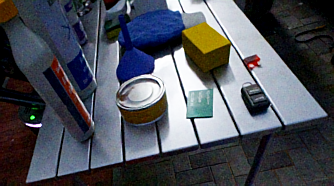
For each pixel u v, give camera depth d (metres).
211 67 0.473
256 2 1.617
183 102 0.445
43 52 0.366
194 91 0.451
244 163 1.144
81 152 0.438
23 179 1.477
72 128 0.416
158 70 0.526
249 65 0.450
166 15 0.582
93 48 0.671
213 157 1.209
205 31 0.484
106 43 0.668
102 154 0.422
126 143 0.422
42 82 0.329
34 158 0.463
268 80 0.421
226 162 1.177
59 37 0.416
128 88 0.449
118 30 0.668
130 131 0.437
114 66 0.585
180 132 0.404
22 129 1.793
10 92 1.277
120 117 0.468
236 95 0.420
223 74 0.462
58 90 0.351
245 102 0.405
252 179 0.651
